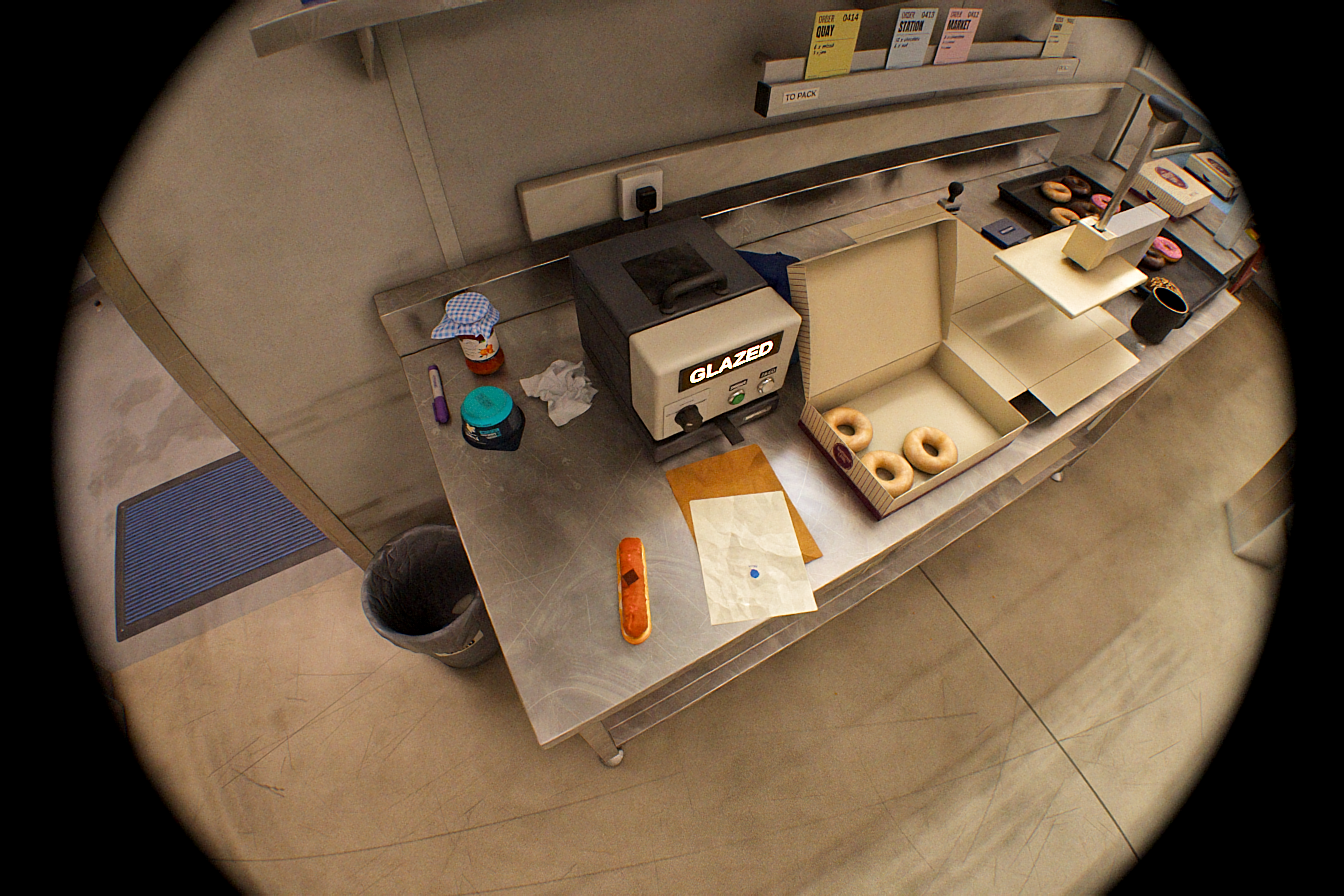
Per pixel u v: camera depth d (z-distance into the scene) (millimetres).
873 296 862
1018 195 1428
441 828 1272
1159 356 1068
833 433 836
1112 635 1601
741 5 873
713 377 755
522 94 821
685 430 780
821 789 1359
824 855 1266
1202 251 1358
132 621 1505
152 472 1847
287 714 1405
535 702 655
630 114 936
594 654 692
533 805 1318
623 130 953
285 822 1240
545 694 661
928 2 1030
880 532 807
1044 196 1438
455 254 968
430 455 1318
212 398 906
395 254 911
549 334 1034
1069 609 1655
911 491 779
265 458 1063
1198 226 1449
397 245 901
